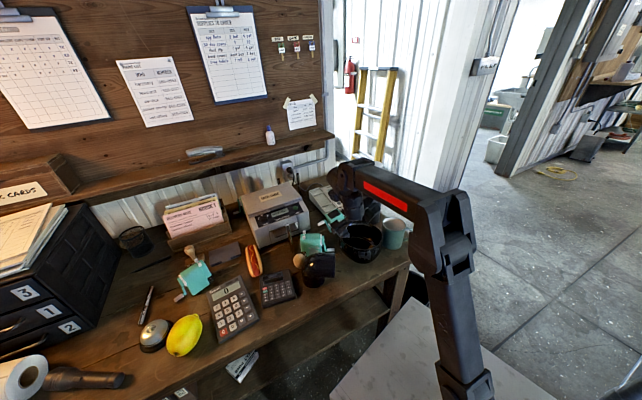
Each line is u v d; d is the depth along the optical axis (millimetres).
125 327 637
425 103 1864
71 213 711
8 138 717
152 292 721
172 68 813
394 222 824
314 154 1296
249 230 957
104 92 766
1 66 637
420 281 1274
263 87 960
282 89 1017
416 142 2086
